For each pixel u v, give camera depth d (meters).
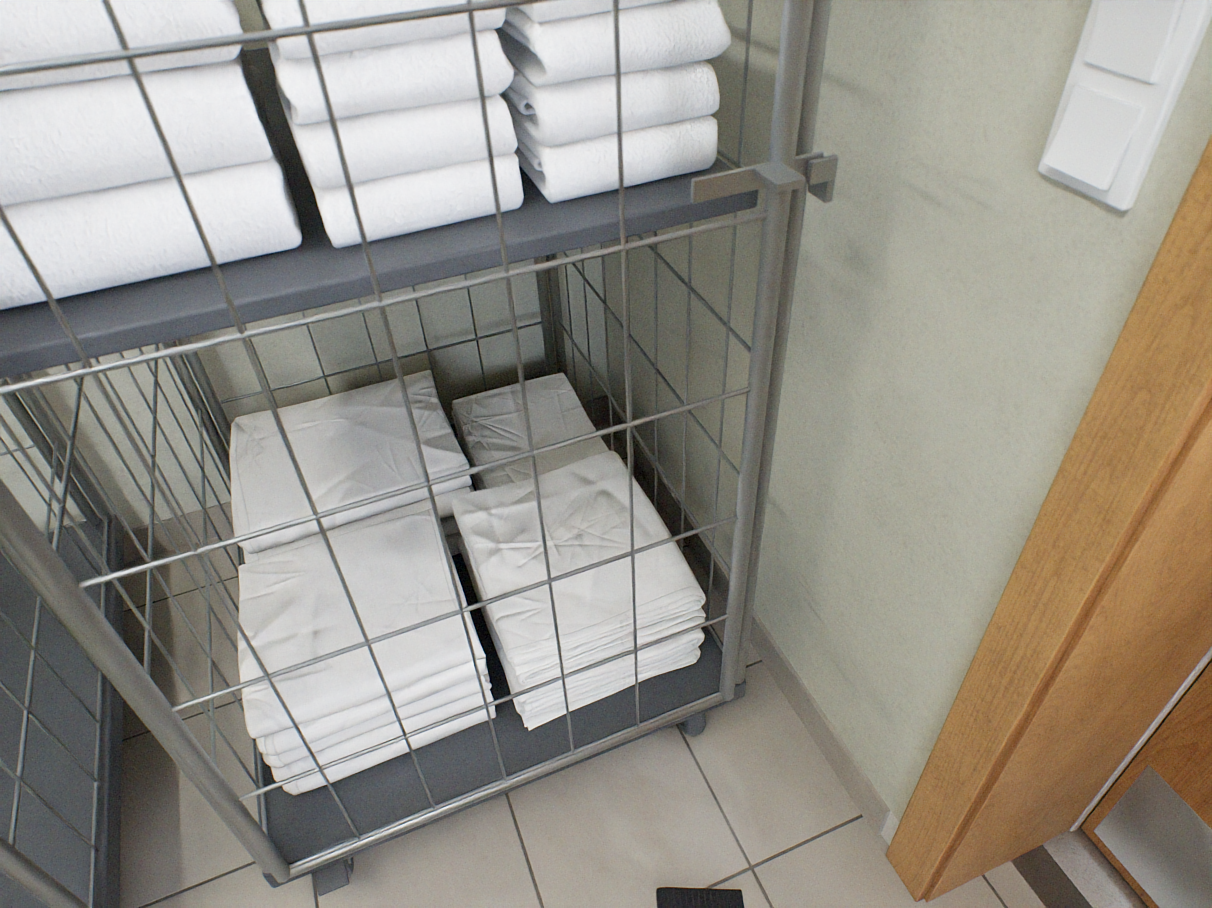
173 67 0.582
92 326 0.614
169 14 0.543
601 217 0.720
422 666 1.068
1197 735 0.981
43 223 0.598
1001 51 0.638
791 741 1.351
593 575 1.178
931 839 1.066
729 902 1.162
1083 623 0.728
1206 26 0.494
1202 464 0.605
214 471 1.664
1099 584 0.688
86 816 1.125
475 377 1.770
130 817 1.300
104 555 1.473
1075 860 1.191
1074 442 0.662
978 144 0.685
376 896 1.195
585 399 1.930
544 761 1.158
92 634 0.685
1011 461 0.753
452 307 1.643
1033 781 0.975
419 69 0.628
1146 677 0.889
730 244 1.149
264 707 1.028
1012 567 0.792
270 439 1.408
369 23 0.495
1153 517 0.631
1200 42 0.500
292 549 1.231
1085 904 1.152
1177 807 1.040
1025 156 0.645
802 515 1.176
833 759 1.297
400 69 0.624
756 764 1.323
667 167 0.756
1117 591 0.698
